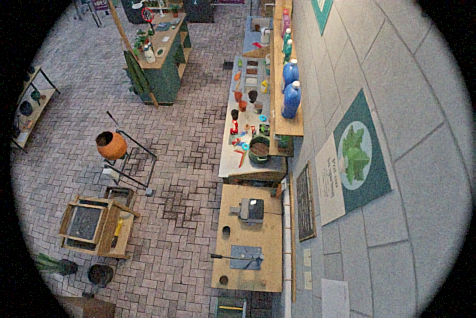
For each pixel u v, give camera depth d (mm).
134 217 2937
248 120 2694
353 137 809
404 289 454
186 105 3949
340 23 964
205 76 4339
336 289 826
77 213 2173
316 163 1245
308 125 1491
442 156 393
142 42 3317
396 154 554
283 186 1898
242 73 3117
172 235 2836
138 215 2891
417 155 472
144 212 2975
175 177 3246
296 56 2042
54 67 4622
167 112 3863
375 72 670
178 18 3763
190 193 3128
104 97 4054
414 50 475
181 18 3839
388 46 591
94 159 3372
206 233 2860
